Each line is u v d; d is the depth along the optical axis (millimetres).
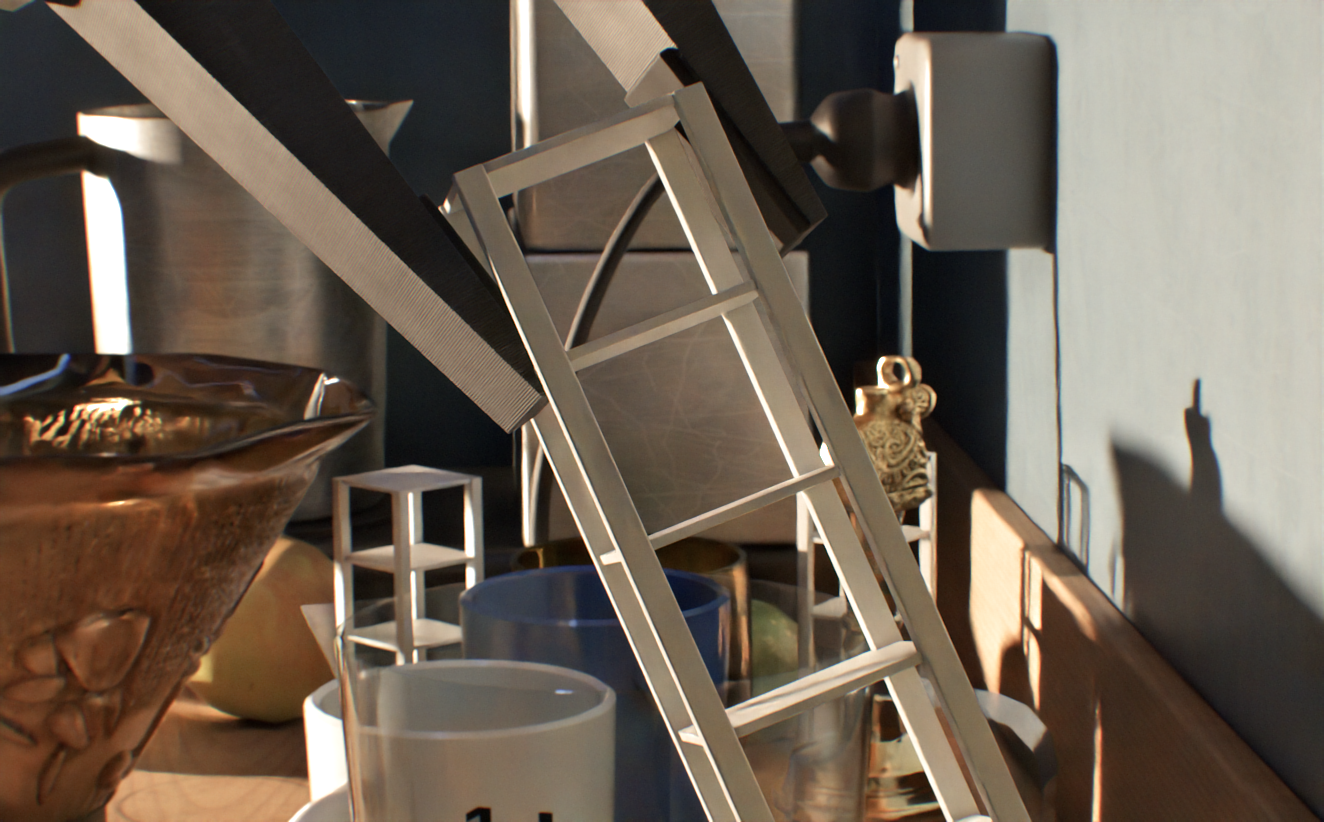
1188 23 841
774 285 394
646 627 419
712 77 418
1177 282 864
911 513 1304
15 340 1455
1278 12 748
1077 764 960
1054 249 1041
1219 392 819
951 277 1259
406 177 1455
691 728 414
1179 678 863
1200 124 831
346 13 1439
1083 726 950
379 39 1442
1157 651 900
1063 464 1035
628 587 419
